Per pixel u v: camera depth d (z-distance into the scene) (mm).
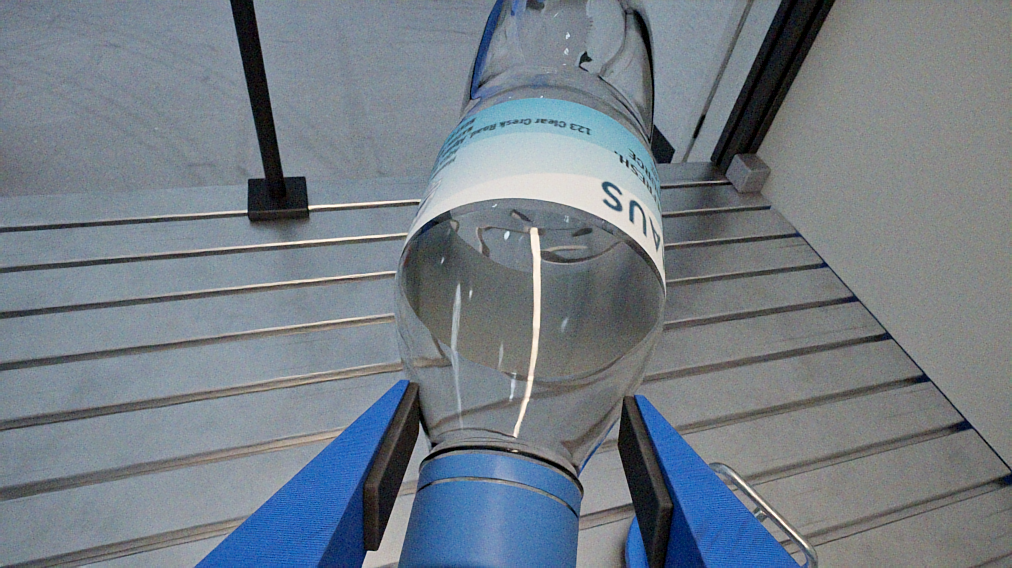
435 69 2557
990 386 545
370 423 91
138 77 2161
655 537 80
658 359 563
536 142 121
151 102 2065
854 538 465
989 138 522
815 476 499
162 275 542
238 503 411
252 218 606
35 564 371
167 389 463
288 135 2053
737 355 583
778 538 455
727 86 1879
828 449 521
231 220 605
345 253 597
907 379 602
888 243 628
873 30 617
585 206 110
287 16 2693
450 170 125
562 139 122
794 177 743
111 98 2045
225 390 474
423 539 87
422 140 2160
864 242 656
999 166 517
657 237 125
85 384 456
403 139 2145
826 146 691
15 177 1705
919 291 601
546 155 118
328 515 69
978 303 547
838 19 656
